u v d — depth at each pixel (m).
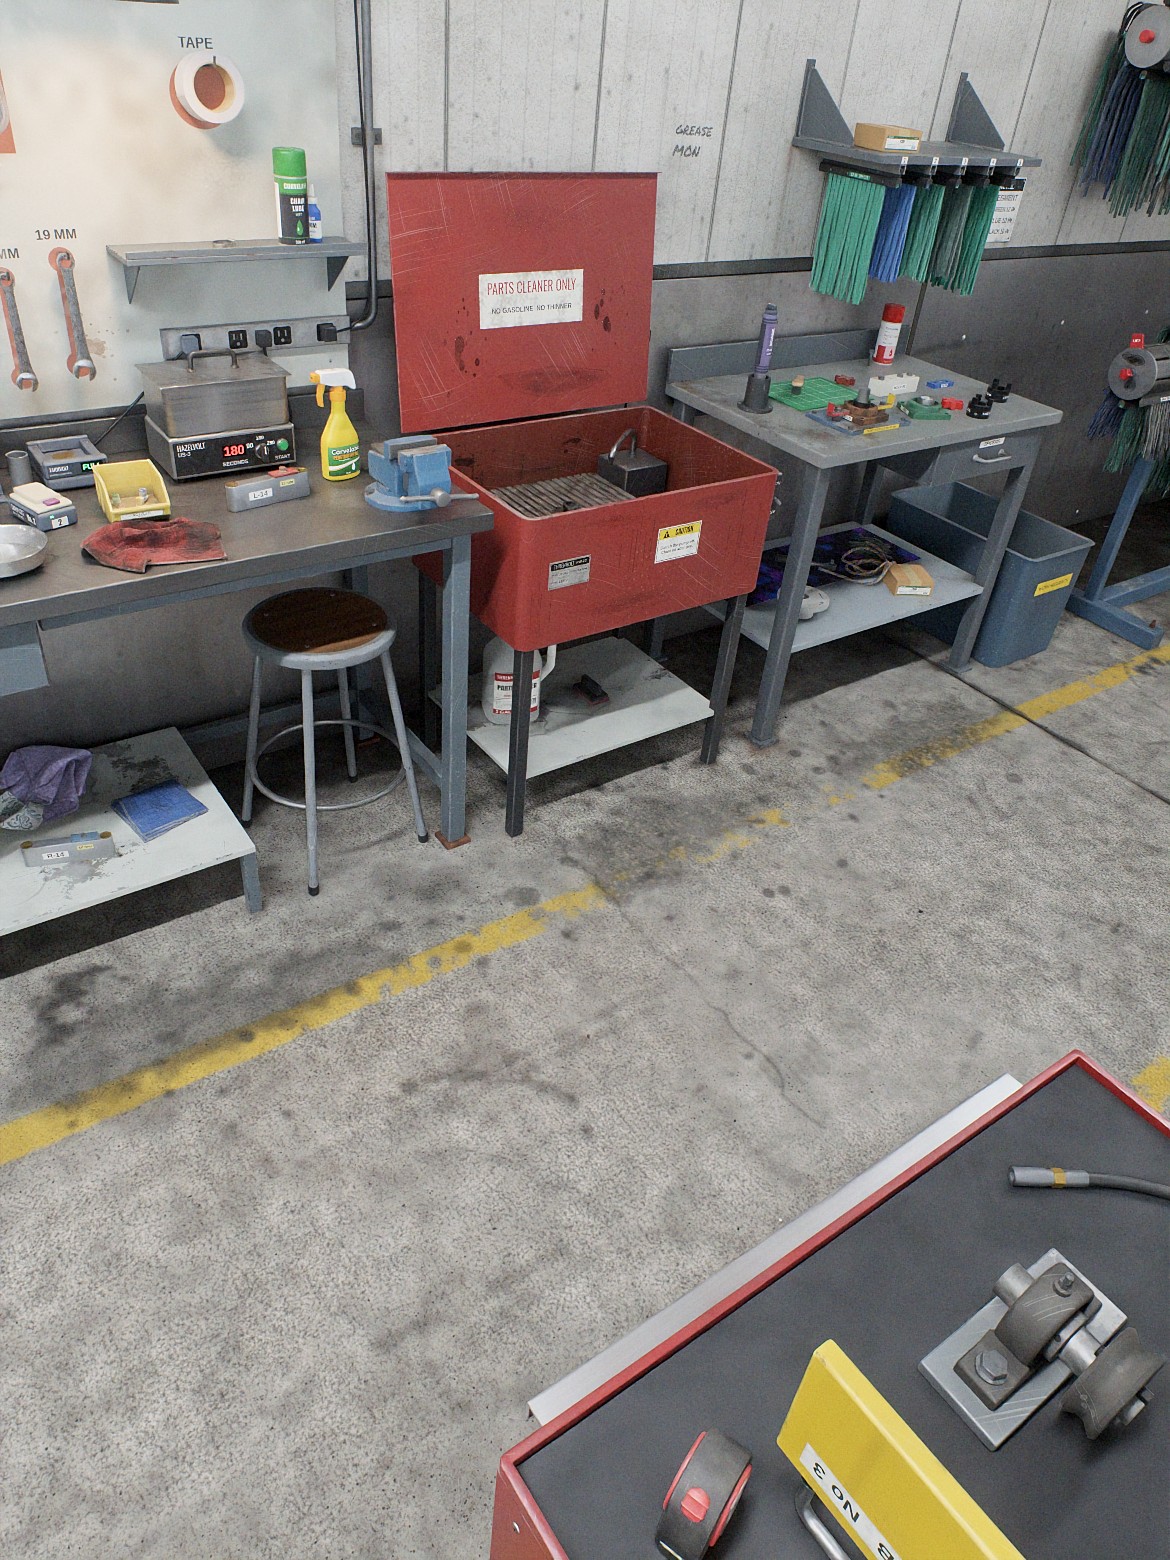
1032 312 3.907
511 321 2.604
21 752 2.482
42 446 2.171
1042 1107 1.016
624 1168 2.014
